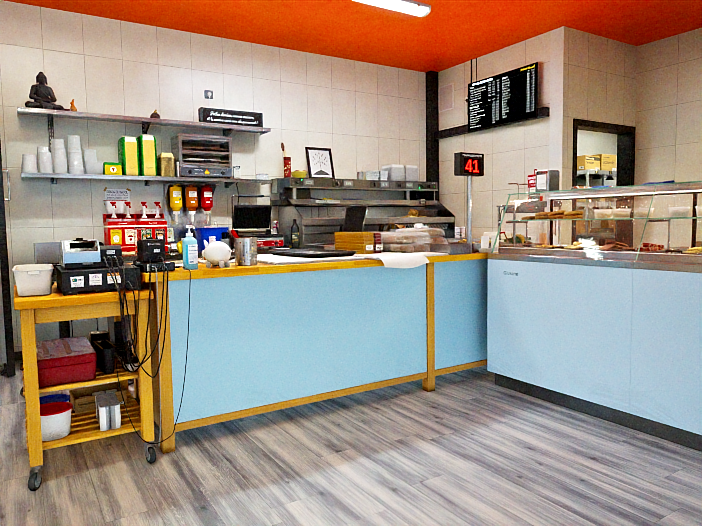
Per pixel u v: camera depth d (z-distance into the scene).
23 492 2.286
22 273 2.343
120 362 2.778
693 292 2.517
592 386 2.990
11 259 4.506
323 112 5.987
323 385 3.123
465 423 2.980
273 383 2.954
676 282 2.580
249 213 5.345
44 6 4.513
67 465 2.538
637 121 5.864
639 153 5.864
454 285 3.623
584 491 2.217
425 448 2.662
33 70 4.515
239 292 2.821
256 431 2.915
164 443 2.646
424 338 3.509
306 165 5.912
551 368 3.216
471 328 3.729
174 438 2.671
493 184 6.033
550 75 5.328
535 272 3.277
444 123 6.656
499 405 3.260
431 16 4.876
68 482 2.369
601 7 4.733
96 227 4.836
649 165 5.779
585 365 3.021
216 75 5.332
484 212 6.171
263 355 2.913
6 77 4.418
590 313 2.977
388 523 2.006
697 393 2.526
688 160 5.445
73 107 4.482
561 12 4.832
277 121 5.702
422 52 5.913
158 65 5.039
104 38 4.786
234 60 5.420
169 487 2.309
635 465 2.442
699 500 2.132
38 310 2.284
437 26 5.129
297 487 2.290
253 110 5.555
